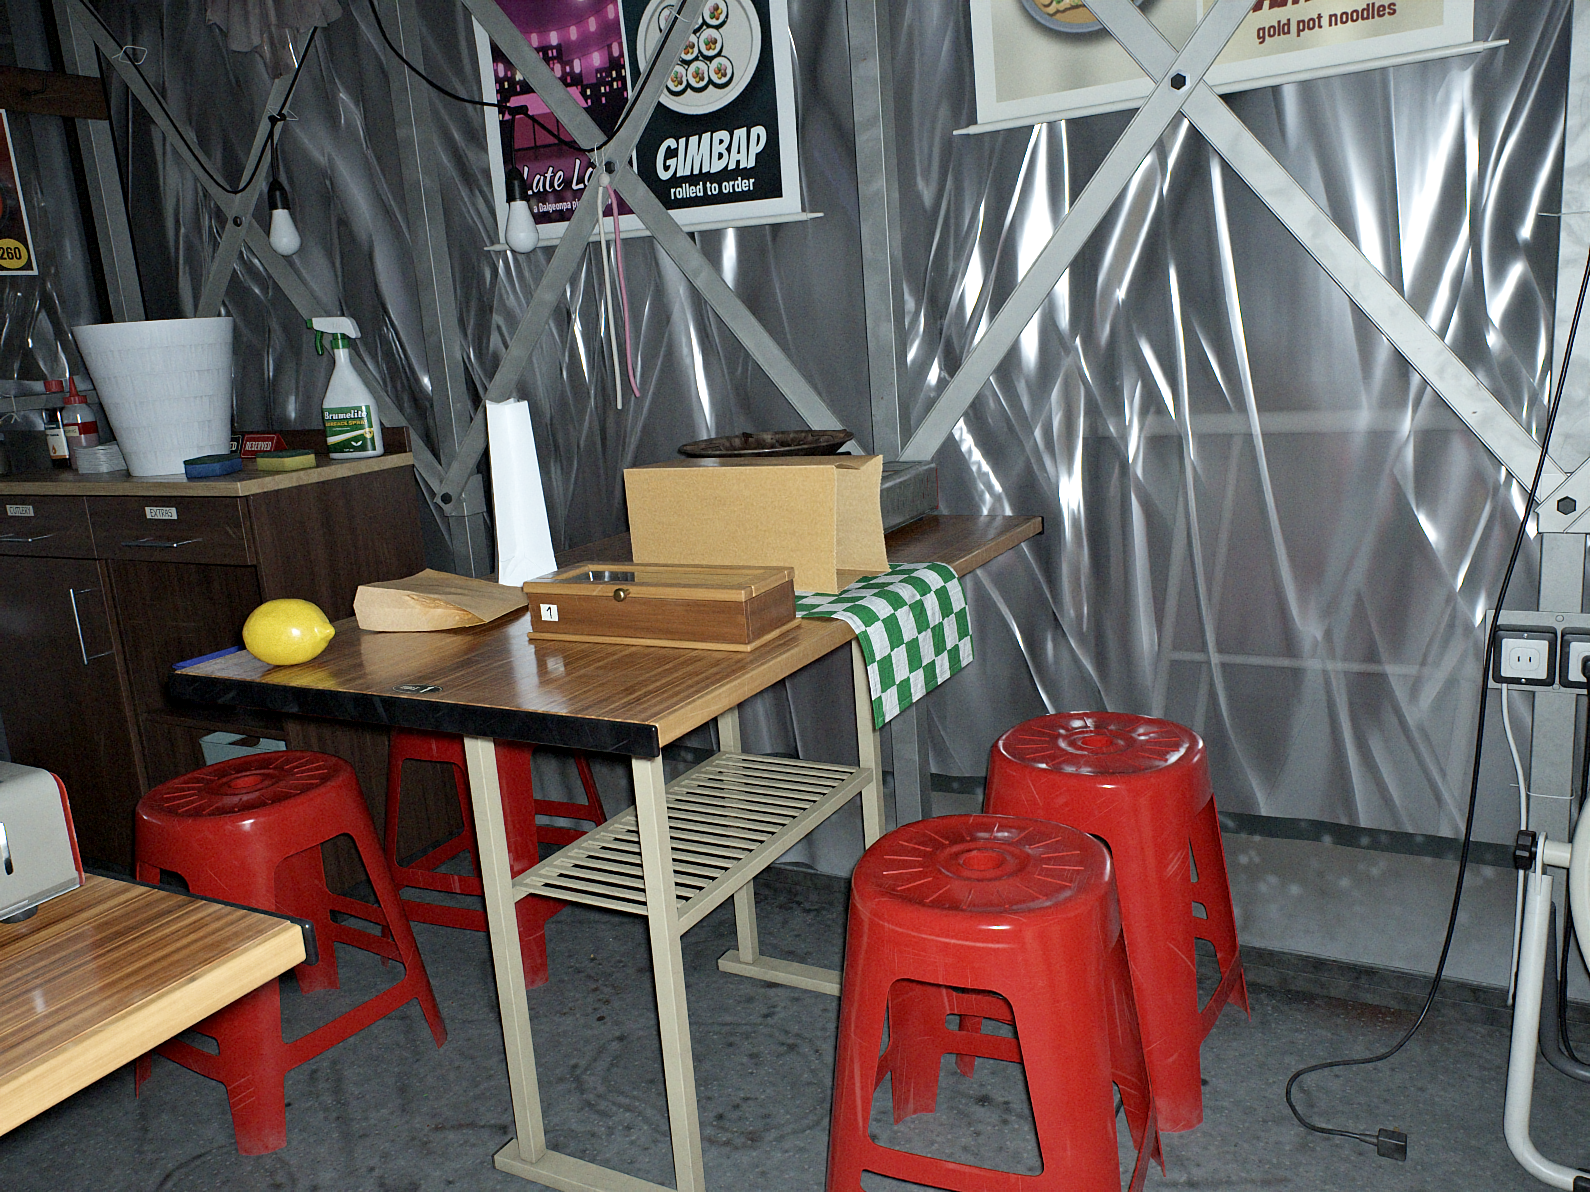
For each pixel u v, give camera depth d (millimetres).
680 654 1331
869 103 2001
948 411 2034
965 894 1375
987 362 1985
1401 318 1710
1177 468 3363
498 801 1581
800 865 2564
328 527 2386
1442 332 3002
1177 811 1675
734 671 1253
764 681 1267
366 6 2889
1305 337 3144
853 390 2522
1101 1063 1340
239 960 741
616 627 1393
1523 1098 1548
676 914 1485
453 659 1382
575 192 2364
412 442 2622
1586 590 2980
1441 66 2887
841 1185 1431
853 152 2412
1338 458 3170
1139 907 1664
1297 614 3300
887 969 1364
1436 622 3147
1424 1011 1813
